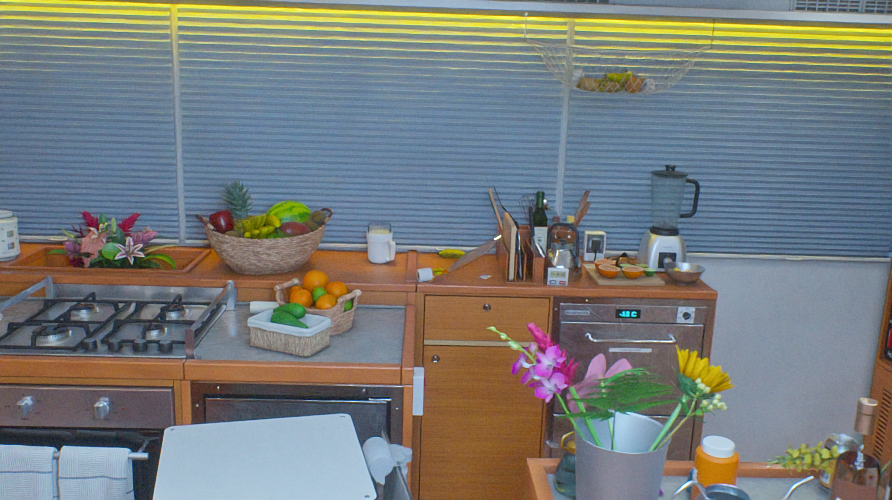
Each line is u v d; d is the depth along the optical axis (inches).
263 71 123.65
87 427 89.77
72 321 100.80
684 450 118.72
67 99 124.06
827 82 126.24
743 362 137.55
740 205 130.25
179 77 124.39
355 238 130.22
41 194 127.31
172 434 77.13
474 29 123.15
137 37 122.26
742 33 124.43
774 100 126.89
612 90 108.83
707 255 131.69
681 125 127.39
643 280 116.71
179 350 93.61
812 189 130.07
